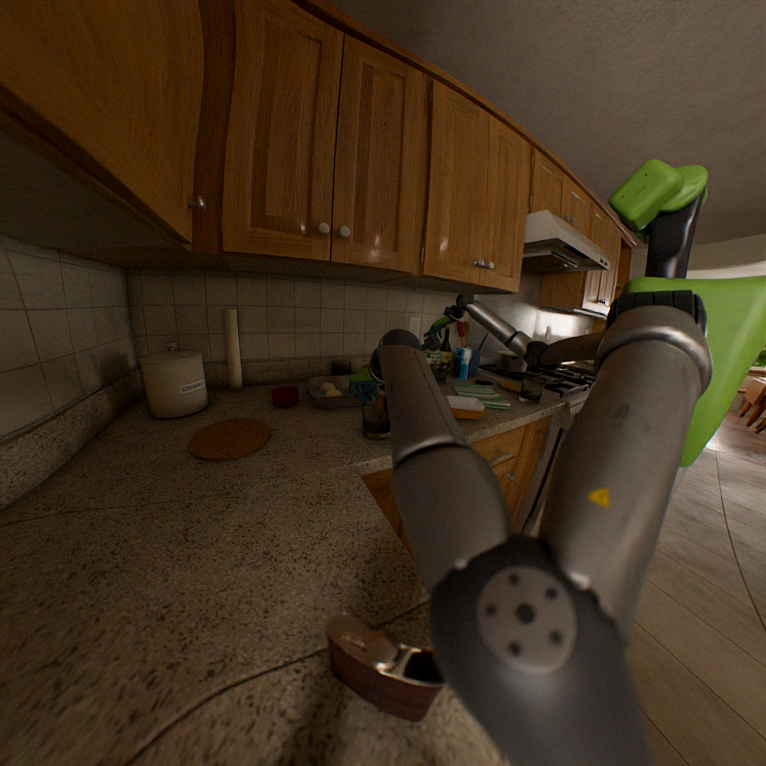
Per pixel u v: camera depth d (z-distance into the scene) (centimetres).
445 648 8.0
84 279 44.6
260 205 53.9
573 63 66.6
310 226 60.2
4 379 26.6
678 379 13.4
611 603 6.9
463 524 11.7
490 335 149.0
